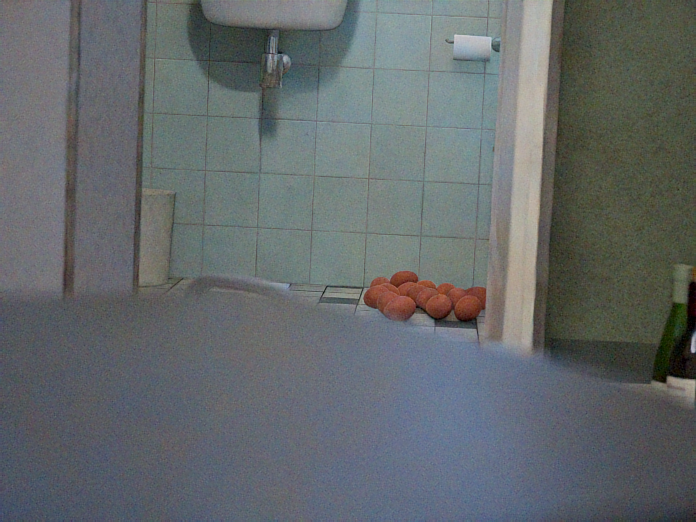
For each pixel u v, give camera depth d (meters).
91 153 2.789
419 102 4.553
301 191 4.597
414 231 4.593
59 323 0.780
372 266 4.610
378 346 0.758
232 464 0.525
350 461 0.536
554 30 3.332
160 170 4.612
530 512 0.484
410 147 4.568
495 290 2.899
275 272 4.627
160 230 4.430
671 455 0.566
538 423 0.607
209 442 0.553
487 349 0.763
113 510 0.466
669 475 0.537
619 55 3.347
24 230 2.708
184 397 0.624
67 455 0.526
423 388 0.663
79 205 2.745
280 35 4.553
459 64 4.536
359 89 4.558
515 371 0.711
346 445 0.558
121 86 2.929
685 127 3.356
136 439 0.553
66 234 2.692
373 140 4.571
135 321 0.796
